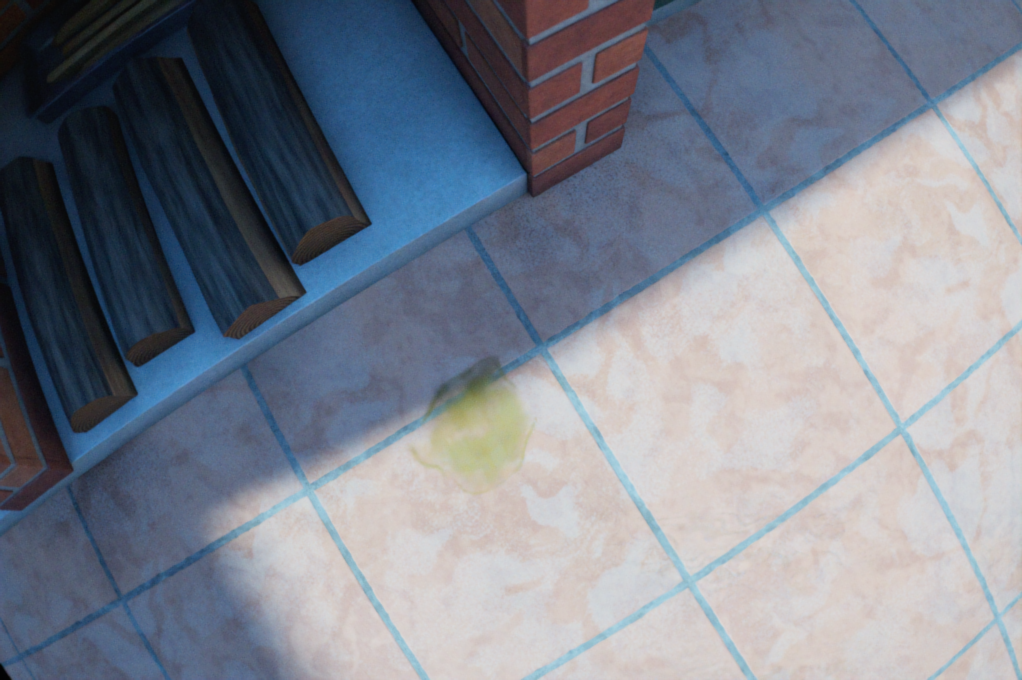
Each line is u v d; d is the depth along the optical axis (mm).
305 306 791
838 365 841
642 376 838
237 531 801
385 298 853
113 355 766
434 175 818
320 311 830
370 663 775
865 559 798
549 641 782
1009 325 850
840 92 906
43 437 716
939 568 794
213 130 824
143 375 774
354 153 823
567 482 816
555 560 800
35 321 717
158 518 802
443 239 856
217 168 796
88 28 844
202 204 753
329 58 846
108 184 762
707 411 831
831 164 887
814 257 865
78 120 767
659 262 862
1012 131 902
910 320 851
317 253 793
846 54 918
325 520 806
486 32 640
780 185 881
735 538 804
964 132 900
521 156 800
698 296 855
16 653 749
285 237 761
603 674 775
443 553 800
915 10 935
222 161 809
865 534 804
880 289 858
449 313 850
